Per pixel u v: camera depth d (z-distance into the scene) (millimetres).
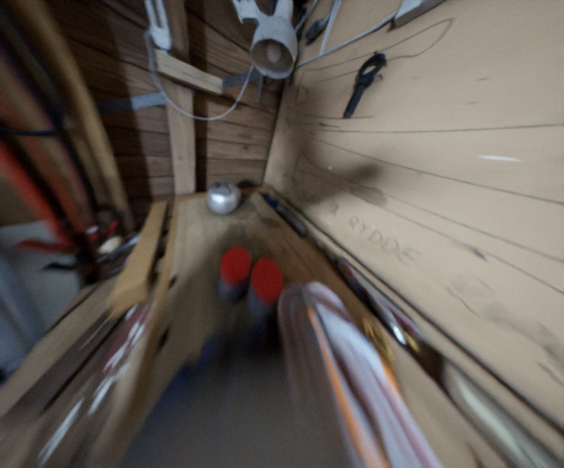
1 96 387
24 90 371
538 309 304
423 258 380
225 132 773
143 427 205
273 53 429
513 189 300
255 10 409
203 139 728
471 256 334
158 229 455
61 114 407
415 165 376
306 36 620
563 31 286
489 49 319
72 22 448
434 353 363
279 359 256
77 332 511
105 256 592
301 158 712
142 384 226
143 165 641
